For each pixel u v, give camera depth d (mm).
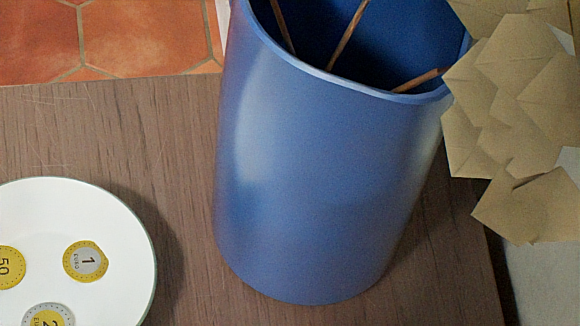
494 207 399
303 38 659
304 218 609
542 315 666
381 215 609
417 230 705
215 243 705
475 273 690
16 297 683
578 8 370
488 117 395
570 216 400
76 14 1836
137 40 1808
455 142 413
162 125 746
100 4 1843
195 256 702
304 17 645
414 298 684
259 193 613
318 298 672
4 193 699
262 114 570
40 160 736
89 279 685
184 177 728
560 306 638
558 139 374
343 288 666
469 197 715
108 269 689
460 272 691
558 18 387
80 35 1819
